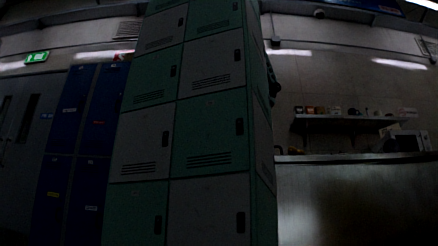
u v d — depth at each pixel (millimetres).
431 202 1577
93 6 3153
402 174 1699
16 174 2306
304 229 1545
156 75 1169
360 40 3088
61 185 1793
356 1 3402
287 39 2958
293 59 2910
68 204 1728
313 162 1770
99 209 1721
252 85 992
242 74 1004
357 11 3083
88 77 2246
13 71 2960
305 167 1731
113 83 2205
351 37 3107
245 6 1204
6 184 2249
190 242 791
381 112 2594
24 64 2999
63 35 3206
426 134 1937
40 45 3151
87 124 2027
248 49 1070
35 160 2383
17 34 3327
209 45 1136
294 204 1621
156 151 987
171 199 880
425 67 2923
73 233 1632
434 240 1437
